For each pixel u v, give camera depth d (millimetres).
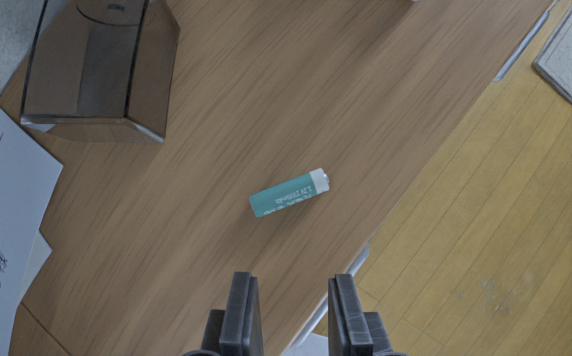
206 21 254
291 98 271
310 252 270
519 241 1268
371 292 1124
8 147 194
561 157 1331
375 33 291
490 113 1261
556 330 1296
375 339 111
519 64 1304
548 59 1329
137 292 230
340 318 106
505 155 1269
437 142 301
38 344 195
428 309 1170
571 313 1317
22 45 194
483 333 1217
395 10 296
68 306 209
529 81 1311
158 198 240
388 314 1135
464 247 1213
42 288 202
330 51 281
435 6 306
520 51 429
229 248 253
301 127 272
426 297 1170
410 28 299
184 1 249
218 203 253
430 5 305
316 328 1072
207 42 254
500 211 1254
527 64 1313
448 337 1183
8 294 186
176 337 236
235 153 258
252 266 257
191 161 248
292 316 263
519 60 1305
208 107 253
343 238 277
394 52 295
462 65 310
